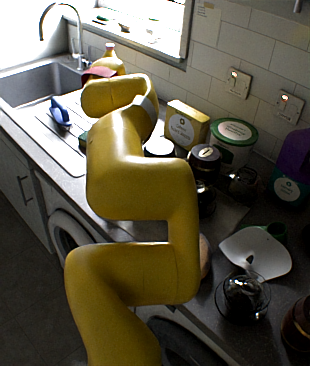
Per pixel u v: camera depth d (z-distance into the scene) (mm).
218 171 888
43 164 982
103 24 1414
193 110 1025
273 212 887
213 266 745
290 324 563
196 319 651
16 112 1200
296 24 795
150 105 525
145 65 1323
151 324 978
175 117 1046
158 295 383
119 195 382
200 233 763
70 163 989
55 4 1233
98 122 476
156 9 1403
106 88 577
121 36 1317
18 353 1355
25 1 1392
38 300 1573
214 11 966
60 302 1577
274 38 864
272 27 852
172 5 1327
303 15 496
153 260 387
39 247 1821
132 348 311
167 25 1397
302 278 726
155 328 947
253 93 1006
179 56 1155
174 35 1351
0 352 1347
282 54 870
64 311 1542
